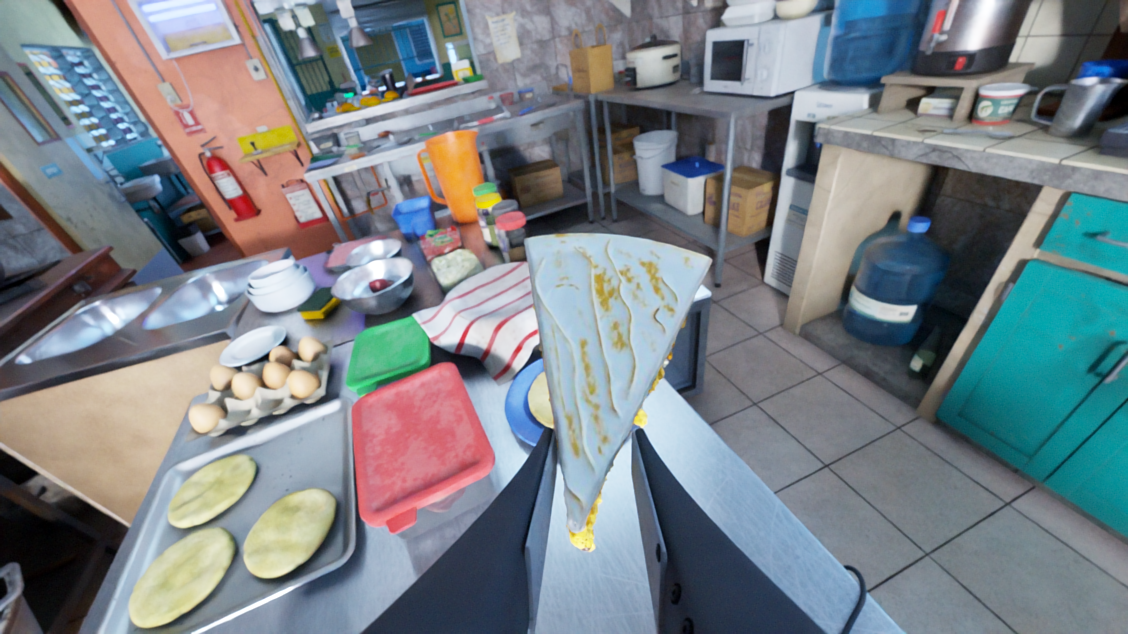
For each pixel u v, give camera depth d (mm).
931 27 1170
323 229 3215
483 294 712
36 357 1279
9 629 998
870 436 1427
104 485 1326
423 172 1226
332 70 6589
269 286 957
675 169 2499
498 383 629
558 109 2699
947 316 1731
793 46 1663
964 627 985
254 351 865
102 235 2961
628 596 373
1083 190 876
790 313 1858
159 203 4306
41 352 1297
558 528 435
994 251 1542
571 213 3525
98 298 1507
